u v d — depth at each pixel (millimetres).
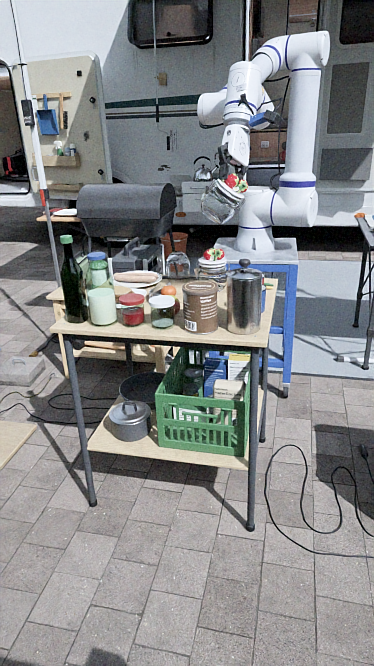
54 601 1405
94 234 2730
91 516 1698
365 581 1429
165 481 1845
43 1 4263
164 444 1606
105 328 1393
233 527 1629
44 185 2353
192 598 1397
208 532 1613
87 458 1645
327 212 4456
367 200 4342
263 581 1439
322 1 3800
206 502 1738
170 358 2784
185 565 1499
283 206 2049
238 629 1310
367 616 1332
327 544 1553
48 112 4452
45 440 2113
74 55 4154
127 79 4373
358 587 1412
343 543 1555
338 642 1270
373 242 2313
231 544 1565
